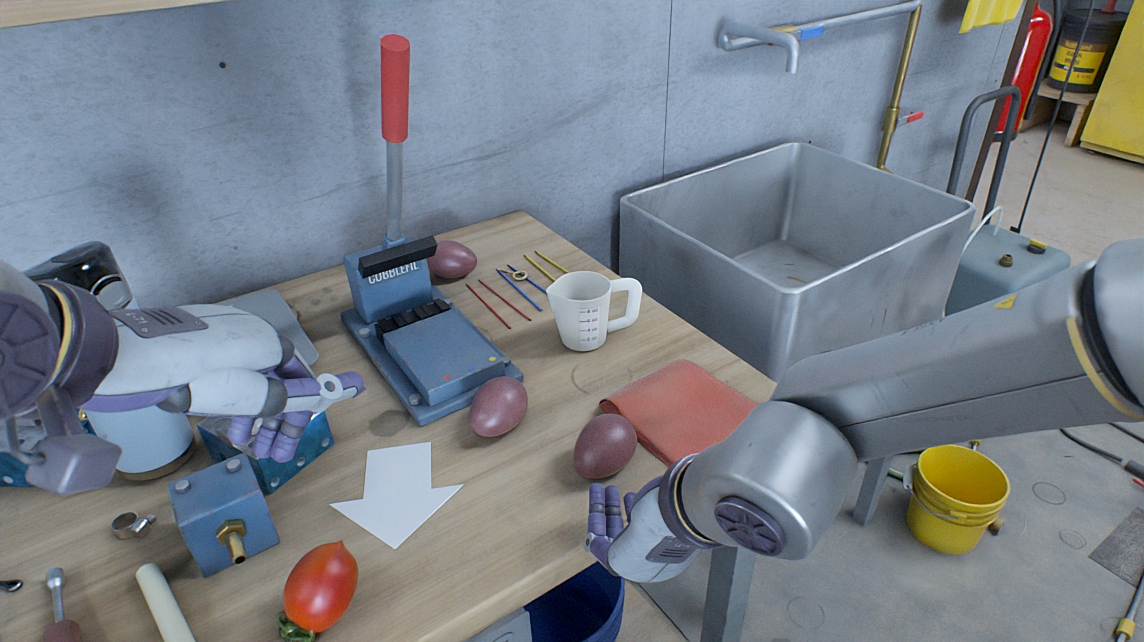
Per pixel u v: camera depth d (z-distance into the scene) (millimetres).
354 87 1014
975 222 3122
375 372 891
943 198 1338
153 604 604
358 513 701
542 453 766
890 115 1758
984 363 332
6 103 801
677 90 1367
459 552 661
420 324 911
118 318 363
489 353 856
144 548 674
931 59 1811
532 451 769
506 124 1184
